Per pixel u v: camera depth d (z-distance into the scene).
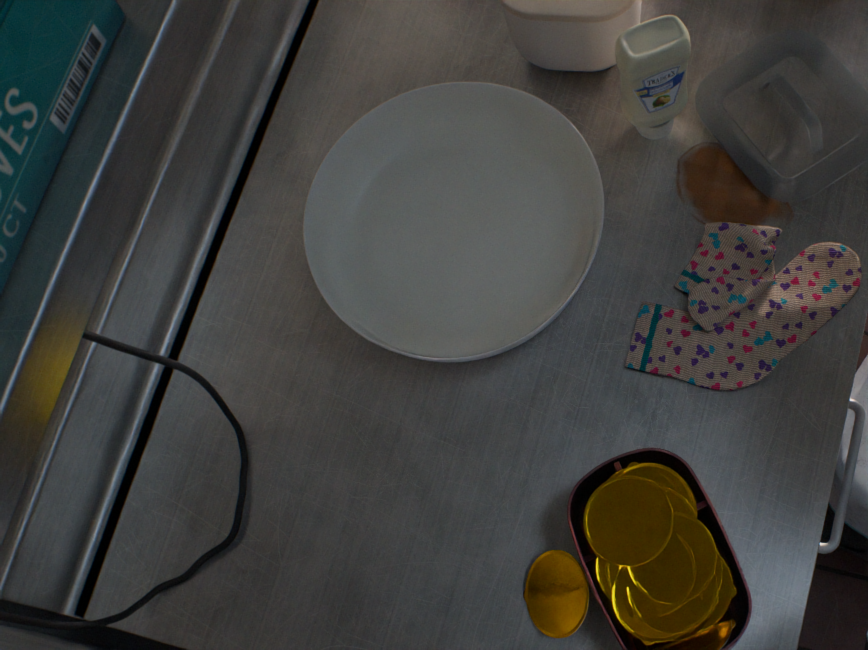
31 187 0.471
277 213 1.098
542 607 0.978
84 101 0.493
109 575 1.002
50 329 0.477
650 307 1.064
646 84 1.015
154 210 0.993
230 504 1.019
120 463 1.029
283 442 1.035
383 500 1.019
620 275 1.076
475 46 1.147
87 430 0.969
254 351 1.059
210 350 1.060
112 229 0.505
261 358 1.057
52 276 0.472
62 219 0.479
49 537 0.947
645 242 1.085
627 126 1.120
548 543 1.007
